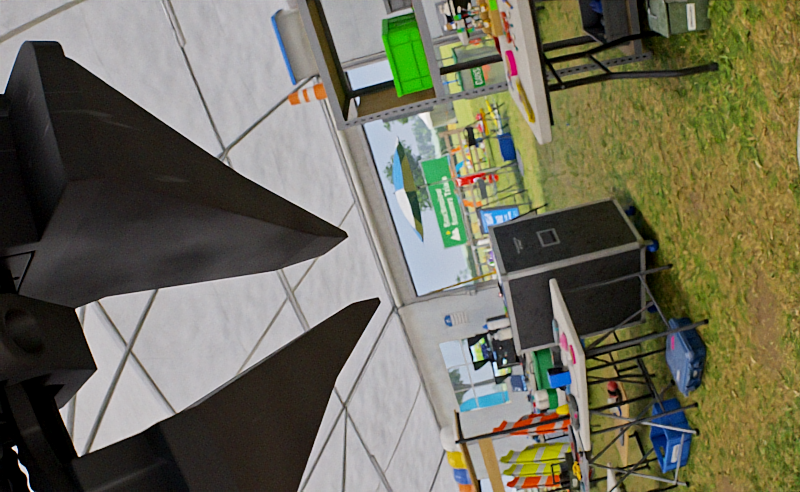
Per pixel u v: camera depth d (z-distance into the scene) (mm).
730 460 2582
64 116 71
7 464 76
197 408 68
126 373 3365
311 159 5587
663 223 3054
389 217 6474
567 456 3646
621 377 3878
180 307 3978
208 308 4245
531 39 1833
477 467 9187
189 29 4004
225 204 98
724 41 1816
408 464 7590
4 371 55
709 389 2781
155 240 97
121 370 2400
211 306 4276
